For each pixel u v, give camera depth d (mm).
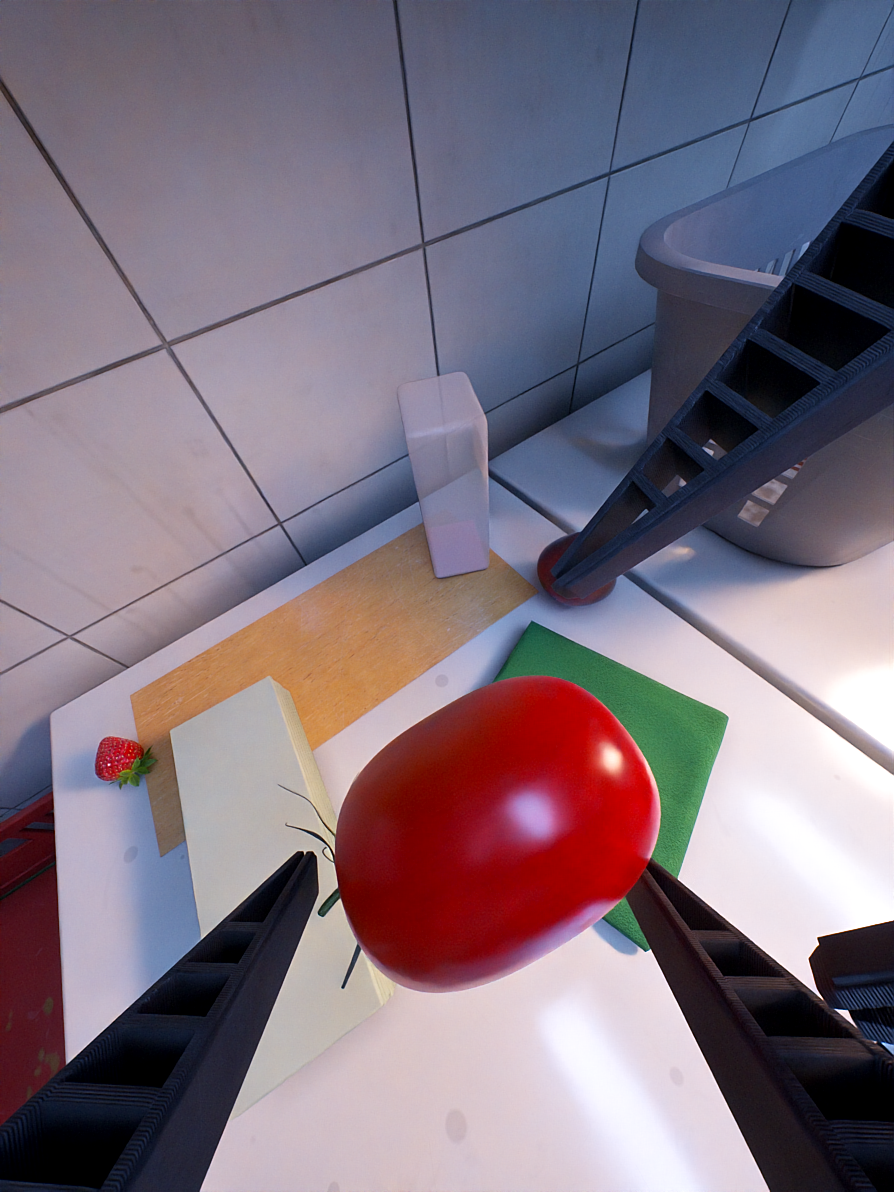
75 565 369
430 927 64
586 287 501
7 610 361
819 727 313
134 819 344
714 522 424
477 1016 247
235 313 317
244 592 504
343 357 387
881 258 56
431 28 276
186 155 251
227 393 350
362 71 270
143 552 398
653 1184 203
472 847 66
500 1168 213
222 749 323
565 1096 224
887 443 264
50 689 436
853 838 272
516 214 392
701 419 71
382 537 502
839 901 255
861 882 258
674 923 72
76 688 454
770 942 248
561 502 494
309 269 325
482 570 448
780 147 534
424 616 423
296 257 316
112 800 357
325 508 491
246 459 397
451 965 65
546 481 520
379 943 67
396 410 459
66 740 398
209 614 495
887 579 377
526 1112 223
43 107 212
